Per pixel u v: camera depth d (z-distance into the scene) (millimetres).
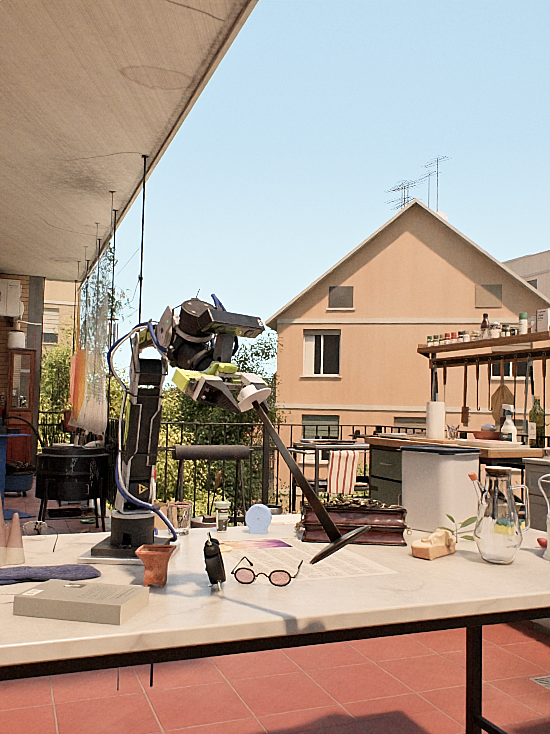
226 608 1111
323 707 2484
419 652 3072
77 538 1660
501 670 2879
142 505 1451
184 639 1011
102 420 6194
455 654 3057
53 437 10066
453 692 2643
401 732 2304
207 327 1051
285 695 2580
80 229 7469
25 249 8506
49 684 2633
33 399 9891
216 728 2304
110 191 6099
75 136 4871
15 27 3471
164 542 1501
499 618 1288
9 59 3797
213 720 2362
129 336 1395
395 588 1259
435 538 1527
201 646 1079
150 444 1441
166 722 2339
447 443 4002
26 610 1046
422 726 2352
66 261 9171
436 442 4053
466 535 1726
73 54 3727
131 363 1419
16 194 6261
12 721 2321
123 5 3259
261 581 1287
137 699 2516
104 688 2607
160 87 4091
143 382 1409
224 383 1097
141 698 2526
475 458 1896
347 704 2514
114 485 6133
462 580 1330
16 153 5229
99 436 6791
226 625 1036
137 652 1042
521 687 2705
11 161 5406
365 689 2652
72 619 1029
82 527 5987
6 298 9768
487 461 3577
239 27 3386
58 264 9381
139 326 1312
